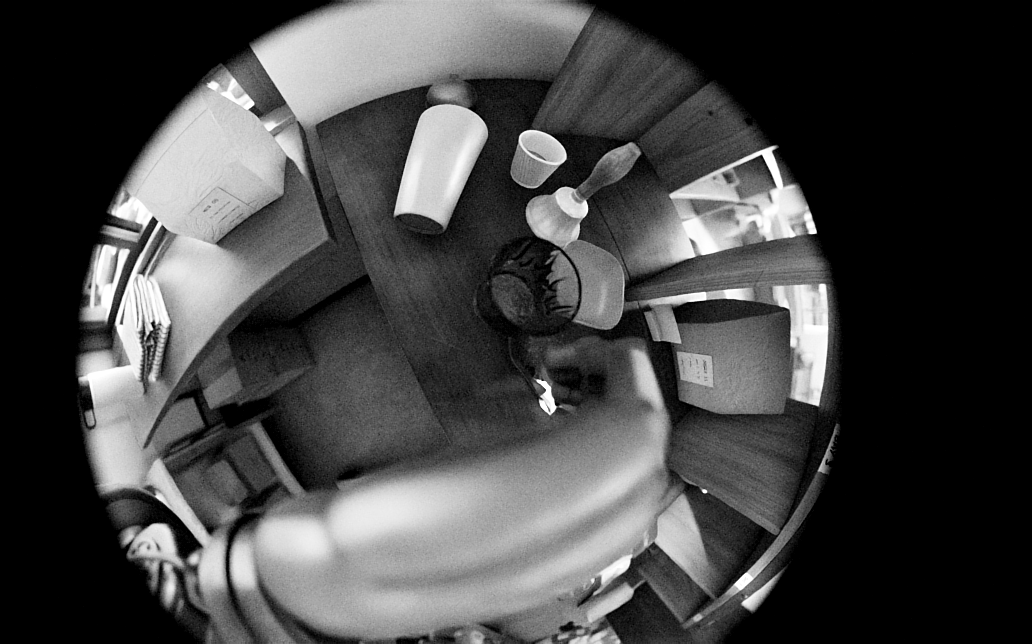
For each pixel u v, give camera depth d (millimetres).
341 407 1154
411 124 201
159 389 173
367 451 1201
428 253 235
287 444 1147
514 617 1705
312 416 1143
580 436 51
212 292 178
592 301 254
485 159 221
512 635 1829
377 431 1191
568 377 176
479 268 242
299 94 104
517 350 259
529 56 128
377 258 230
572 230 222
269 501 765
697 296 282
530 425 273
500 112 207
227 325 198
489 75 182
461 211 231
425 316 244
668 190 270
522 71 171
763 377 118
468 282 243
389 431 1197
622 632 281
